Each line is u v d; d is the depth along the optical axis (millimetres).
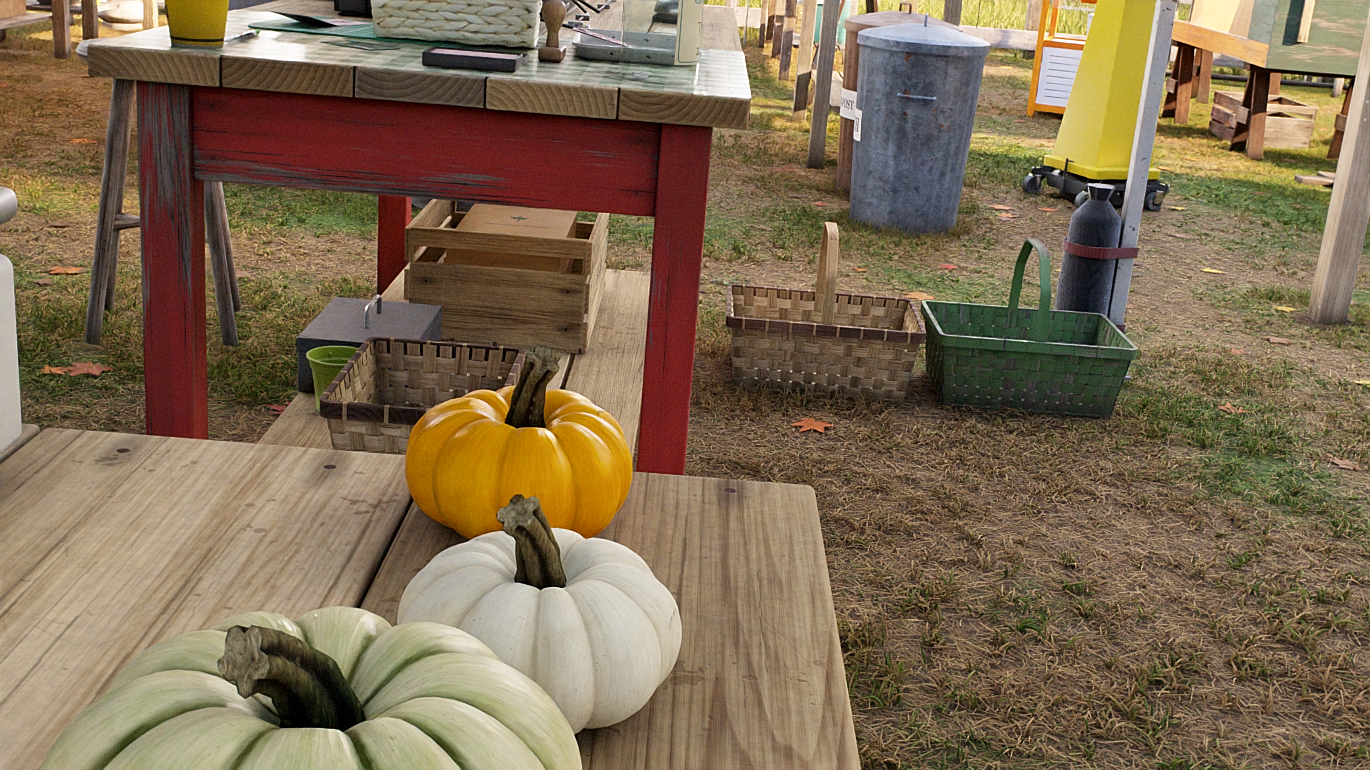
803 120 7176
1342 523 2734
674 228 1833
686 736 413
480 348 2274
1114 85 5568
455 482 500
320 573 491
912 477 2796
